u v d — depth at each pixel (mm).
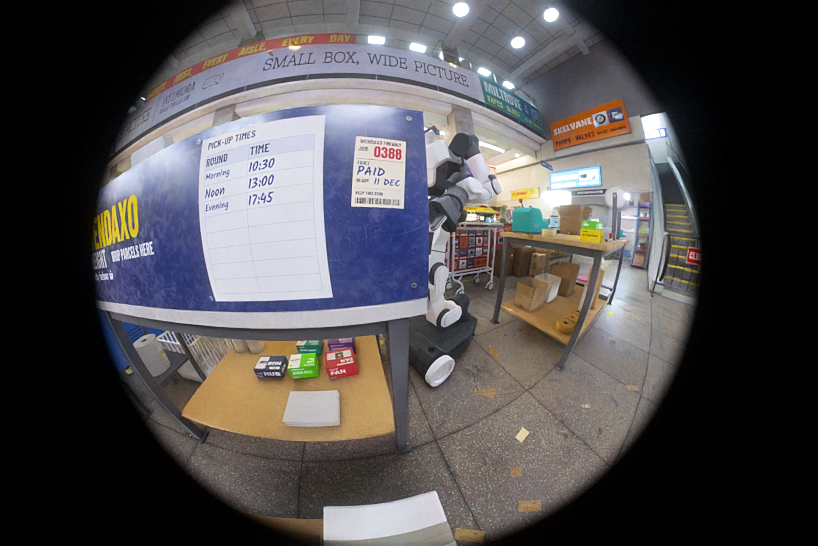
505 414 496
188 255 142
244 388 451
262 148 152
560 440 257
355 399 533
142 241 98
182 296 143
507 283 2195
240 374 518
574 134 3521
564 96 3165
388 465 346
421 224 227
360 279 220
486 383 717
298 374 599
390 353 286
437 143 730
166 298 130
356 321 230
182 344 370
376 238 216
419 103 3844
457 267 2554
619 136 1906
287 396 487
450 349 865
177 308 141
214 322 168
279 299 195
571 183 4353
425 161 212
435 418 561
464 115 4143
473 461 321
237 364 573
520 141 5196
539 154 5513
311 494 186
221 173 141
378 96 3510
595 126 2575
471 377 785
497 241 2707
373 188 202
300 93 2924
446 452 384
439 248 908
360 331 270
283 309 199
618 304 960
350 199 198
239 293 177
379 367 728
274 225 178
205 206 141
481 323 1333
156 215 106
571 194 4150
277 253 185
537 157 5671
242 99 2356
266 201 169
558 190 5066
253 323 189
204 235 147
